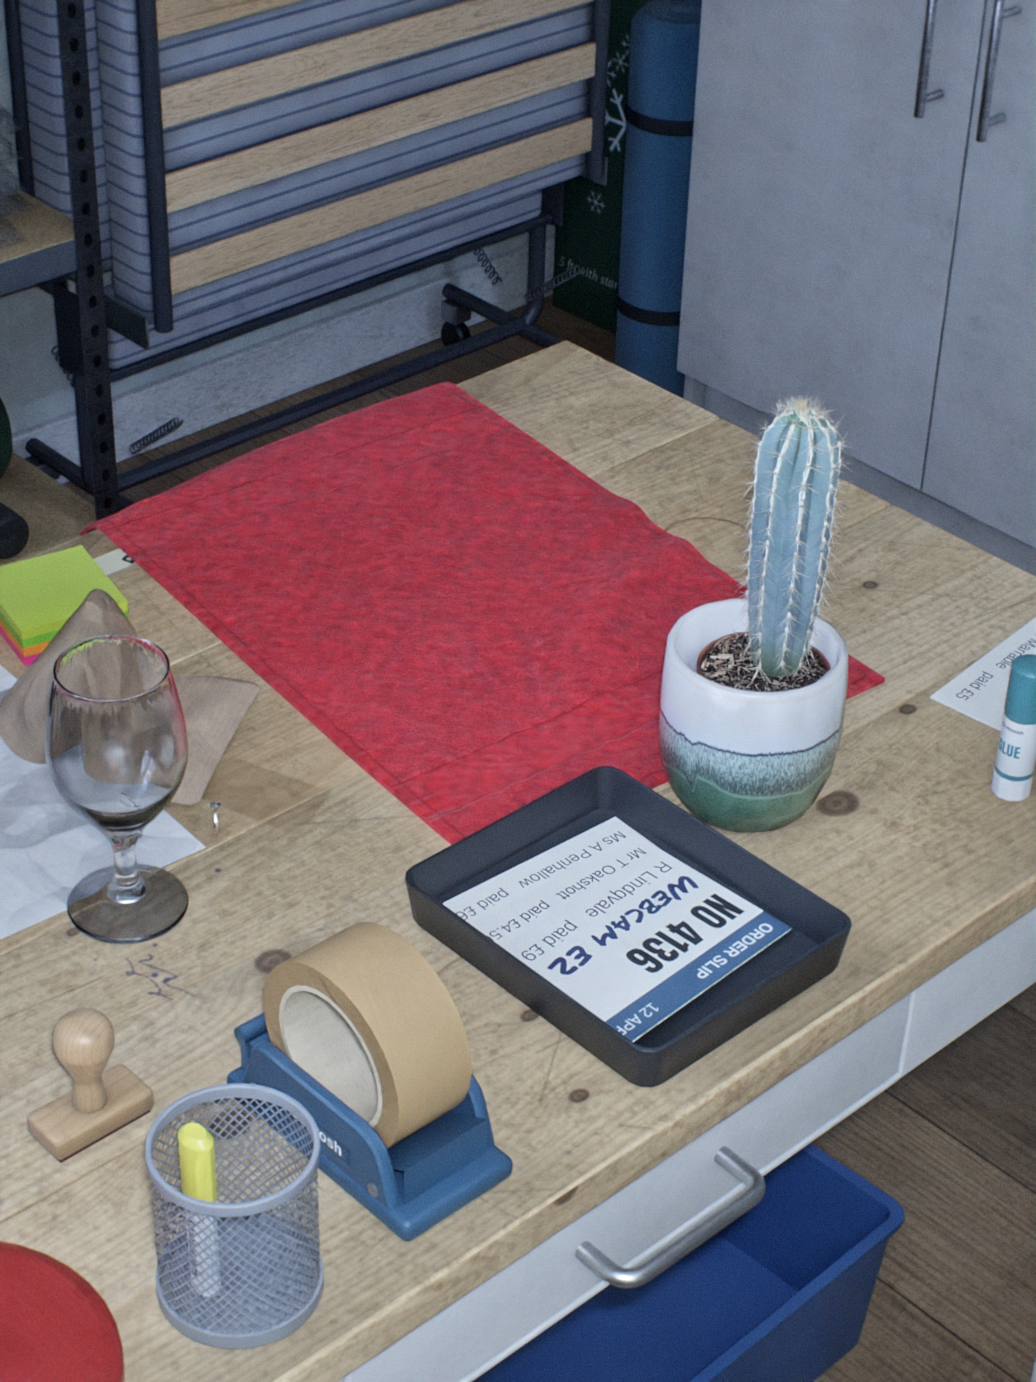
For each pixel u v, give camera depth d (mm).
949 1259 2257
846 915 1423
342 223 3042
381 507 1844
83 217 2810
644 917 1458
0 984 1409
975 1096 2432
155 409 3410
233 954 1436
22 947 1436
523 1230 1276
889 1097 2428
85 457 3100
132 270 2910
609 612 1719
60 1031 1274
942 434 3165
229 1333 1203
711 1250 2254
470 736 1610
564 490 1871
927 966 1463
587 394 2006
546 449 1922
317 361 3582
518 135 3209
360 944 1260
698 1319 2188
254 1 2799
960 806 1569
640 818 1529
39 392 3277
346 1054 1315
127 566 1776
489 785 1568
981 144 2945
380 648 1691
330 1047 1312
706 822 1539
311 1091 1271
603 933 1446
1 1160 1297
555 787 1567
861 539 1832
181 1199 1147
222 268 2941
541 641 1703
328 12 2902
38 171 2984
